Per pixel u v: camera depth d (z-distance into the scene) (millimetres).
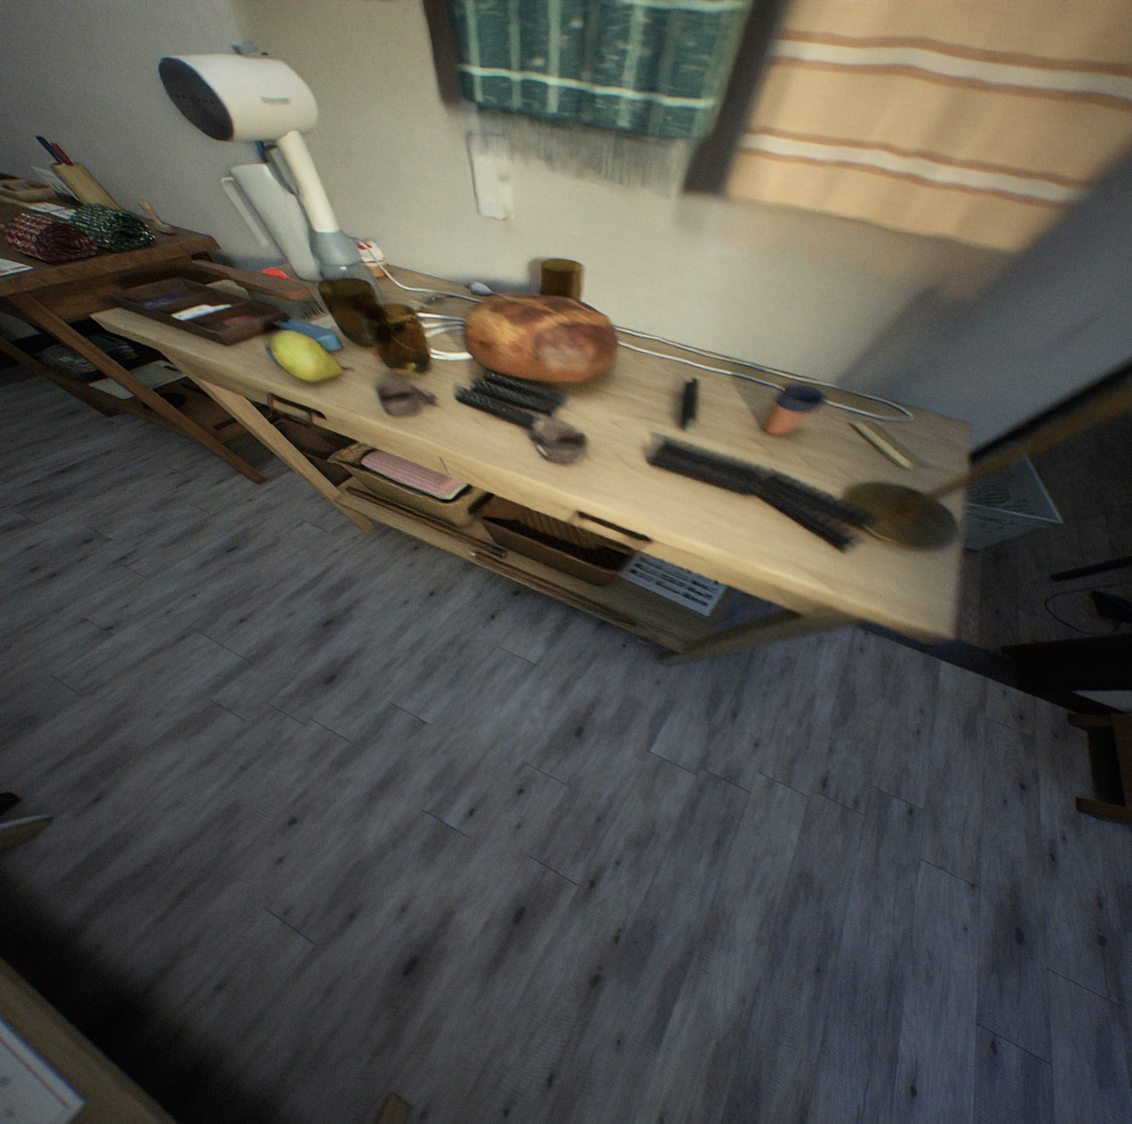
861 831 878
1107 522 1558
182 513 1282
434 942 728
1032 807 929
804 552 378
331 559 1214
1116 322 409
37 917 713
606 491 410
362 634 1075
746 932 764
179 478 1372
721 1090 647
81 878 748
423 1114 613
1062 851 880
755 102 319
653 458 429
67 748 872
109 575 1131
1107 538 1503
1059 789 957
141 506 1288
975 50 258
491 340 439
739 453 464
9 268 724
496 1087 633
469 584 1193
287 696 967
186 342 529
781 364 598
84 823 797
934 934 781
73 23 609
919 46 263
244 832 805
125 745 883
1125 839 902
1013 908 814
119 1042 635
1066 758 1002
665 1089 644
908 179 317
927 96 281
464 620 1121
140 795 830
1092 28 236
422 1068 640
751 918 777
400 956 714
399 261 739
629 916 767
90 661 986
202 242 878
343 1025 661
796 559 372
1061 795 949
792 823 878
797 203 359
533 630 1116
